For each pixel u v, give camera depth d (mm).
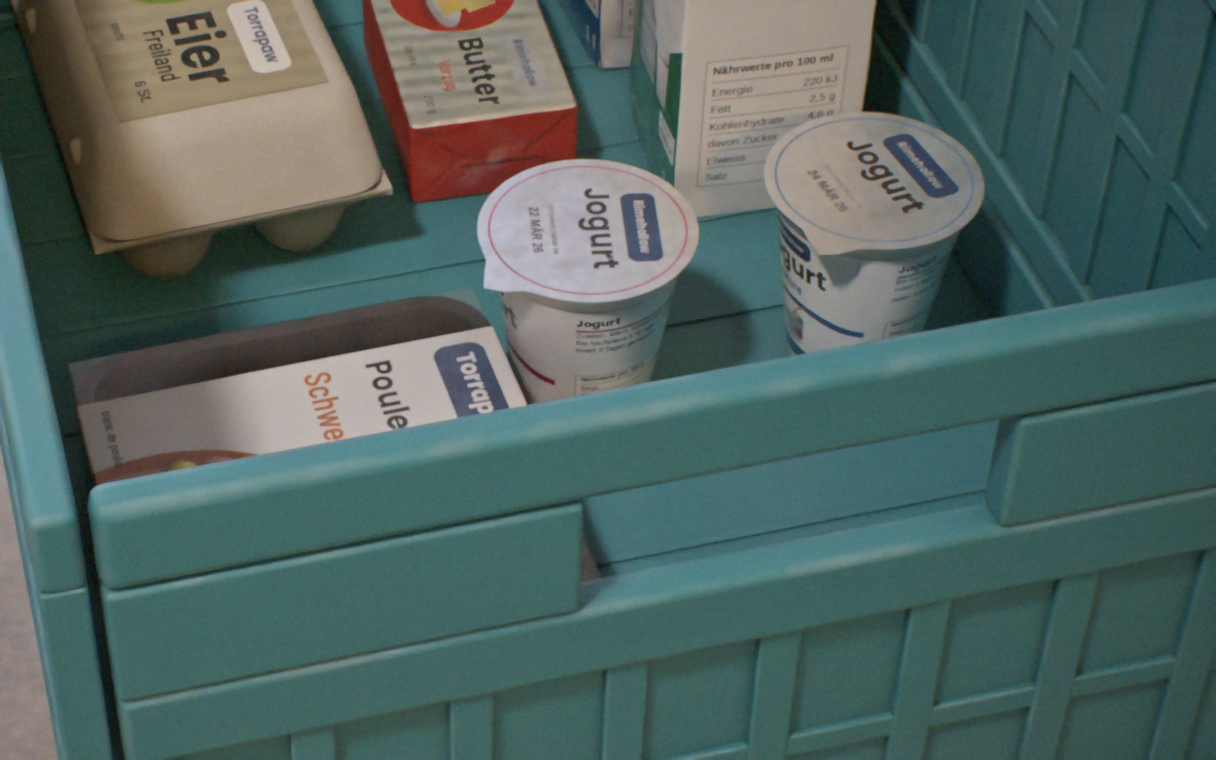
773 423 577
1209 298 589
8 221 616
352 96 877
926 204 817
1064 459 610
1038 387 590
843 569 617
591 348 808
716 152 908
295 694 599
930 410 587
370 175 887
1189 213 744
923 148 837
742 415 573
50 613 562
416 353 819
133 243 871
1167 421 609
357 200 887
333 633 588
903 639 646
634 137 961
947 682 664
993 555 627
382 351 820
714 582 611
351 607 583
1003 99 854
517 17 959
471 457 560
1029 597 649
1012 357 581
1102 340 585
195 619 573
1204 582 658
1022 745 688
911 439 845
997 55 859
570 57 1000
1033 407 595
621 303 793
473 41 948
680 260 799
